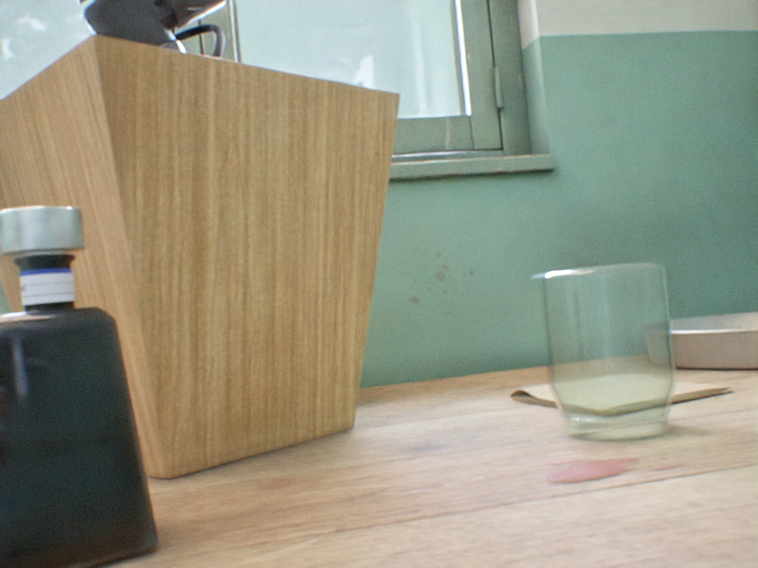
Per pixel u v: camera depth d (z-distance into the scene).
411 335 0.986
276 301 0.586
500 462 0.488
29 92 0.538
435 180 1.000
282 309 0.592
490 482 0.442
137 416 0.537
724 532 0.325
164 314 0.515
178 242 0.518
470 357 1.002
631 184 1.059
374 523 0.384
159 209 0.505
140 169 0.492
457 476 0.463
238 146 0.547
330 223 0.621
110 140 0.475
